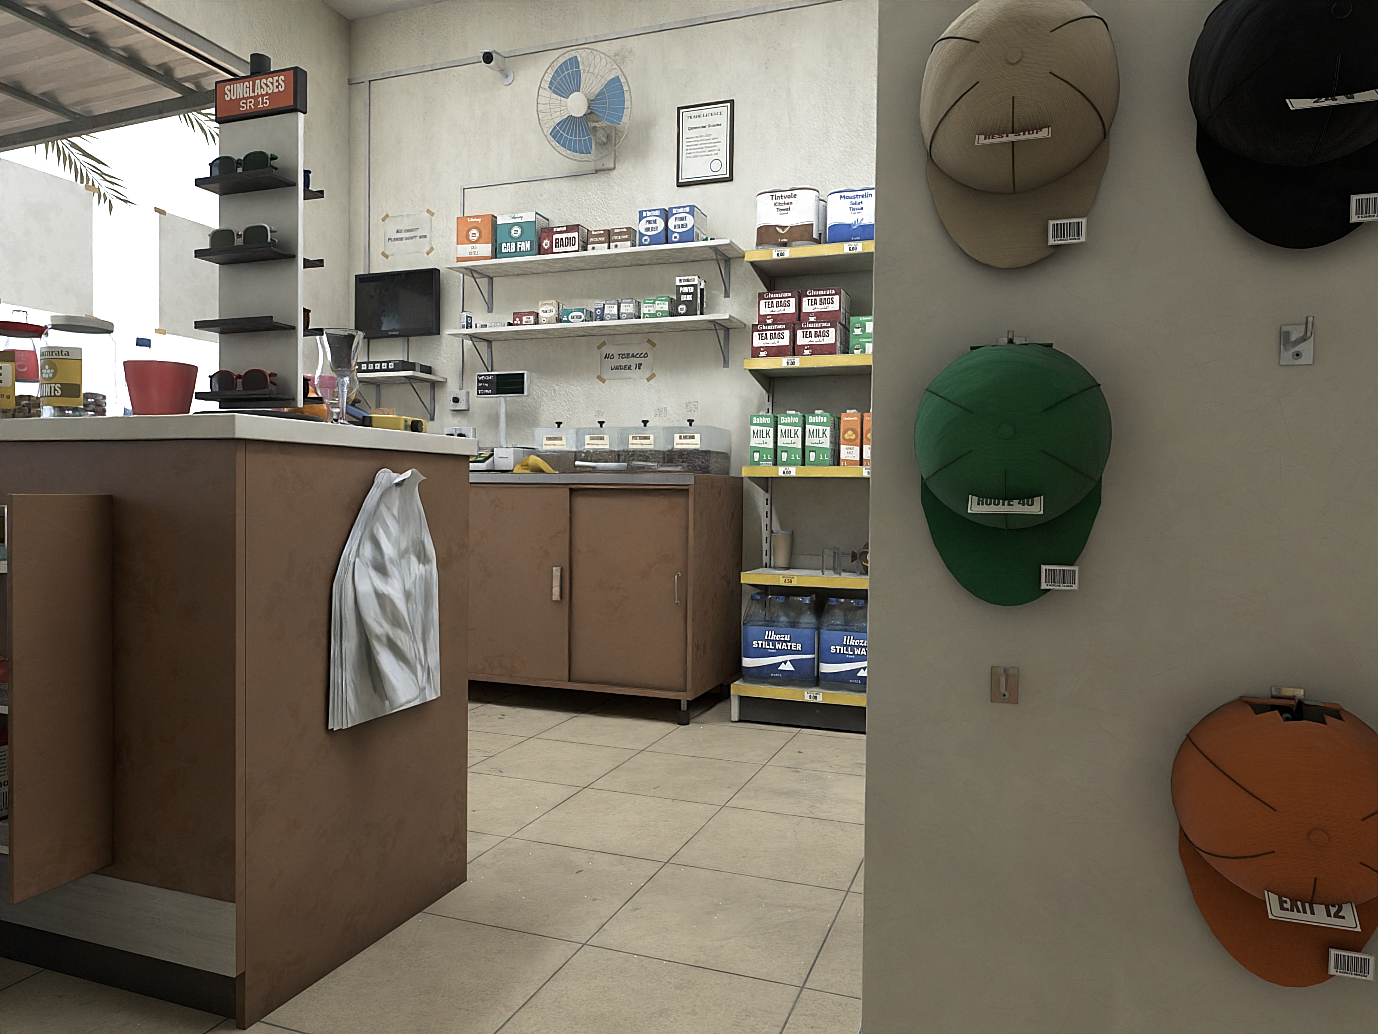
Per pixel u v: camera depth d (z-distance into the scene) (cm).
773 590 364.4
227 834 137.9
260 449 140.3
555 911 180.6
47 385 152.1
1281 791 71.9
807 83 361.6
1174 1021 83.6
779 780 265.0
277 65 395.1
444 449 182.3
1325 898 71.7
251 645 139.4
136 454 142.8
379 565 160.7
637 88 386.2
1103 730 85.2
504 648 346.7
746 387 372.3
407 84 425.2
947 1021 90.5
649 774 269.2
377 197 432.1
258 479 140.0
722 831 224.5
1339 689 78.8
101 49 438.1
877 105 91.3
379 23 429.9
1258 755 73.9
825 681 320.5
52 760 136.6
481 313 413.9
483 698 365.0
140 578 143.0
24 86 481.7
